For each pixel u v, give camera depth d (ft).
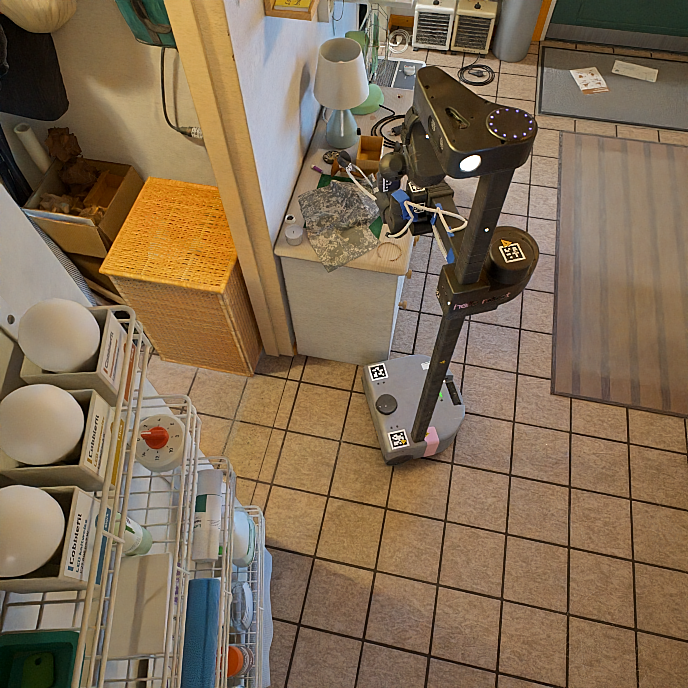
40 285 1.706
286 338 6.779
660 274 7.699
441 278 3.591
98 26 5.243
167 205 5.887
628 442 6.548
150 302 5.889
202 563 3.442
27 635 1.309
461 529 6.093
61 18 4.596
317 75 5.232
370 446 6.578
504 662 5.468
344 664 5.483
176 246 5.611
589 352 7.120
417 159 2.932
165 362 7.175
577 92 9.614
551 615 5.664
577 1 9.694
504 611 5.689
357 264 5.164
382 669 5.457
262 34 4.006
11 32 5.036
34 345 1.395
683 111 9.328
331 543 6.044
